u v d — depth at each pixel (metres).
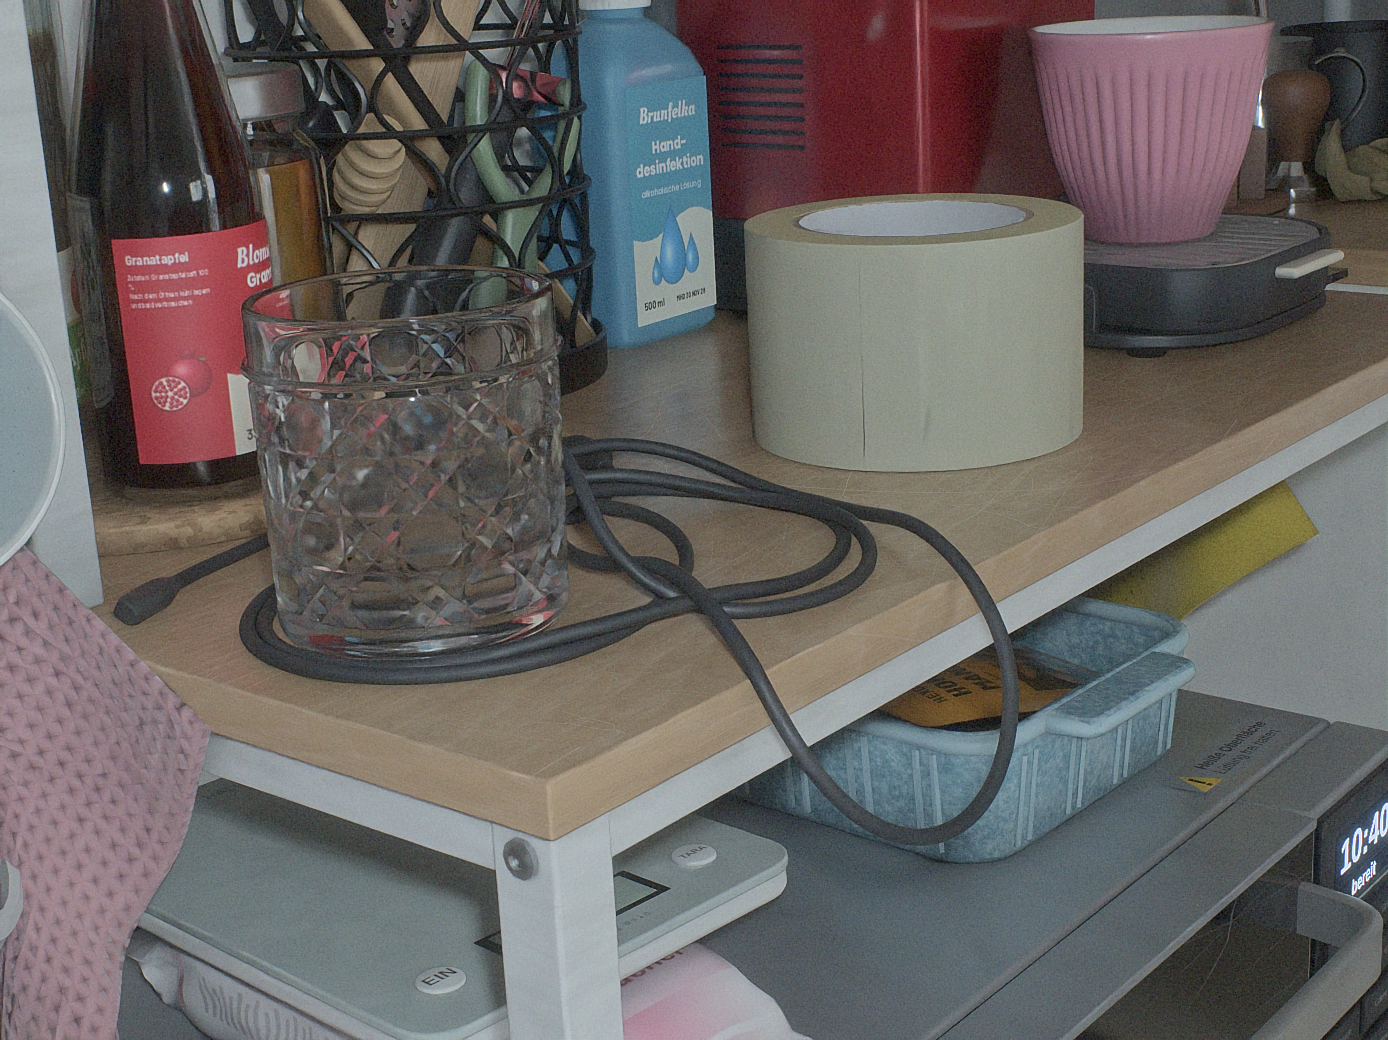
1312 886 0.841
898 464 0.691
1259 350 0.839
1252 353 0.835
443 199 0.782
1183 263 0.829
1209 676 1.289
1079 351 0.716
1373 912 0.818
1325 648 1.235
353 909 0.674
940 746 0.800
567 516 0.650
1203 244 0.872
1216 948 0.787
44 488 0.546
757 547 0.621
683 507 0.666
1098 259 0.852
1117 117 0.840
